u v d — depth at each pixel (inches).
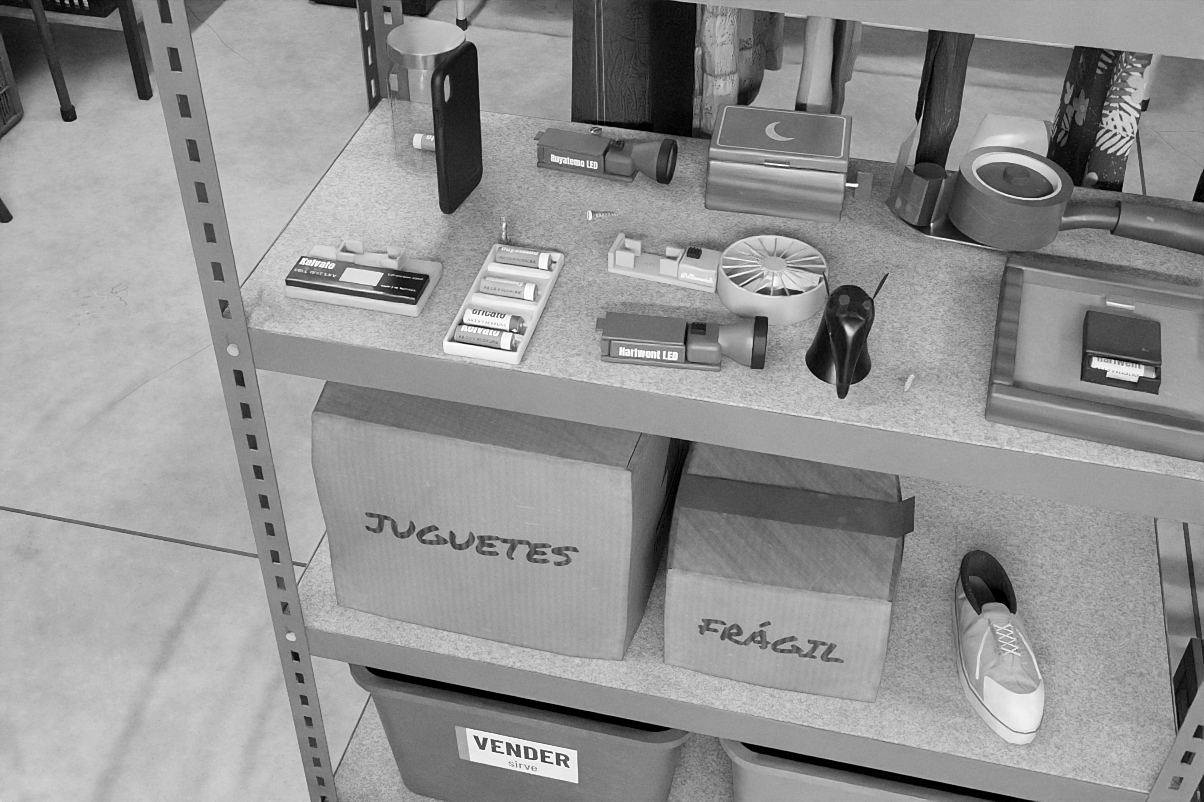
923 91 58.68
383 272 47.59
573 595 52.84
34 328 101.35
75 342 100.15
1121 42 33.58
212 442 92.16
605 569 51.52
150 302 103.96
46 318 102.29
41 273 106.63
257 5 143.46
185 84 40.63
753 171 50.90
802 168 50.57
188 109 42.76
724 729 54.21
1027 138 98.60
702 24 56.96
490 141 56.03
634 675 54.68
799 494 54.13
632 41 58.13
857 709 53.57
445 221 51.50
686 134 79.12
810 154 50.34
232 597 81.83
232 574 83.21
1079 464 41.97
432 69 50.97
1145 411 41.90
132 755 73.34
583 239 50.71
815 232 51.26
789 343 46.14
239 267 107.59
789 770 56.03
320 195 52.76
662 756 58.75
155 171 118.24
